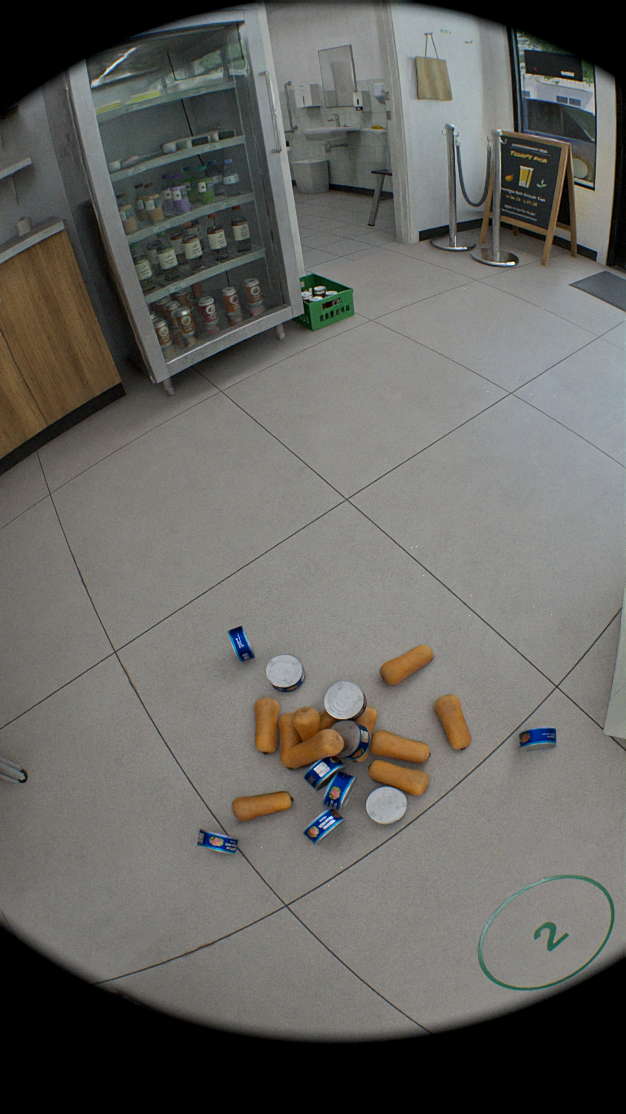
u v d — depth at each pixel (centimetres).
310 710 94.9
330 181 430.0
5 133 102.5
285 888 78.2
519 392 171.6
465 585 122.7
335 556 132.6
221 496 151.1
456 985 57.3
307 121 382.8
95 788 93.8
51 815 87.8
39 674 114.8
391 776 89.7
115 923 69.6
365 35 242.4
